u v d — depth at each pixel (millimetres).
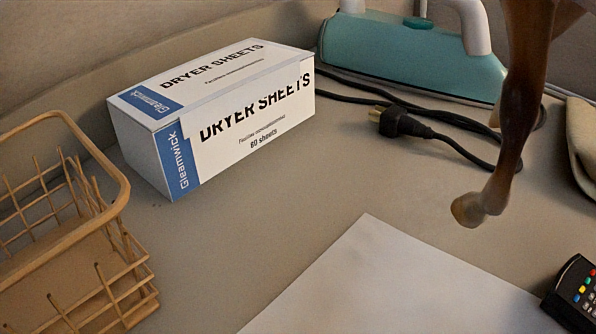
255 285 247
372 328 216
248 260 265
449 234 277
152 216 302
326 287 243
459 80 434
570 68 727
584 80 713
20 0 277
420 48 444
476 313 217
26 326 199
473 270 245
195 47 433
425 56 443
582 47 681
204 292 242
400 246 269
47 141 324
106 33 375
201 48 441
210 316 227
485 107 433
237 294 241
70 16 331
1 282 123
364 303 231
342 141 383
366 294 237
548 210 289
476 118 417
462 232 277
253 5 532
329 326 219
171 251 271
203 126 308
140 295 220
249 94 335
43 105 308
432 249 264
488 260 253
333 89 479
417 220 291
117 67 362
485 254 258
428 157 357
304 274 252
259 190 326
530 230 272
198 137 311
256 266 260
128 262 240
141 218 300
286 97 379
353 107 440
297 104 397
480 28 395
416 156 359
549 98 464
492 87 420
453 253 261
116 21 379
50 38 322
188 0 444
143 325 218
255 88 338
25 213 302
